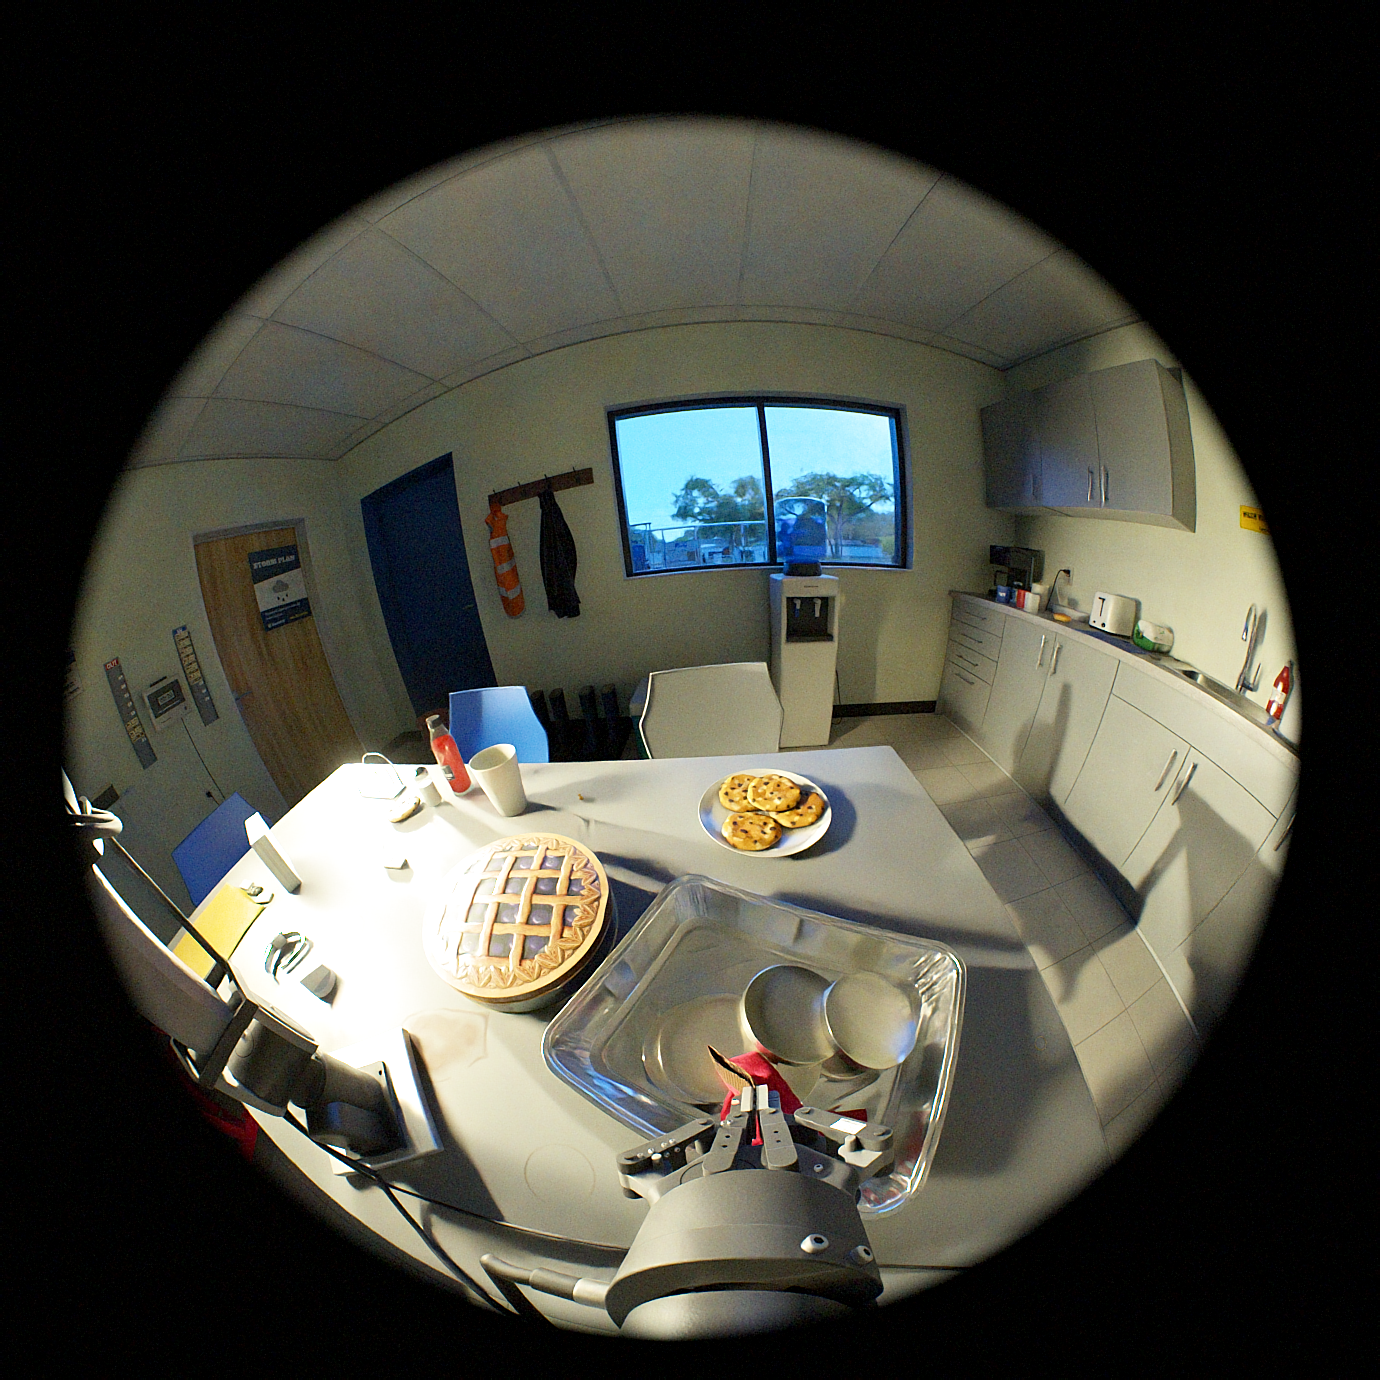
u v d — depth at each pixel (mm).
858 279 661
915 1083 157
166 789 556
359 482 1600
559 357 1302
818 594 1594
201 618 765
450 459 1597
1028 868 964
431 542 2005
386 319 529
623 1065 225
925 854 399
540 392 1417
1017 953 235
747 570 1887
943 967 227
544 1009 275
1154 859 479
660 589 1995
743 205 336
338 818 563
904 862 396
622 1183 71
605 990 266
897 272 535
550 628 2142
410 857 473
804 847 429
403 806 582
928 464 1460
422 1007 254
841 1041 191
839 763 617
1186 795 381
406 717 2552
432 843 505
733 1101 137
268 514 1069
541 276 645
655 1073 205
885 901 352
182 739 688
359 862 452
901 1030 199
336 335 442
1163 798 482
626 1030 257
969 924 290
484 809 587
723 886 353
